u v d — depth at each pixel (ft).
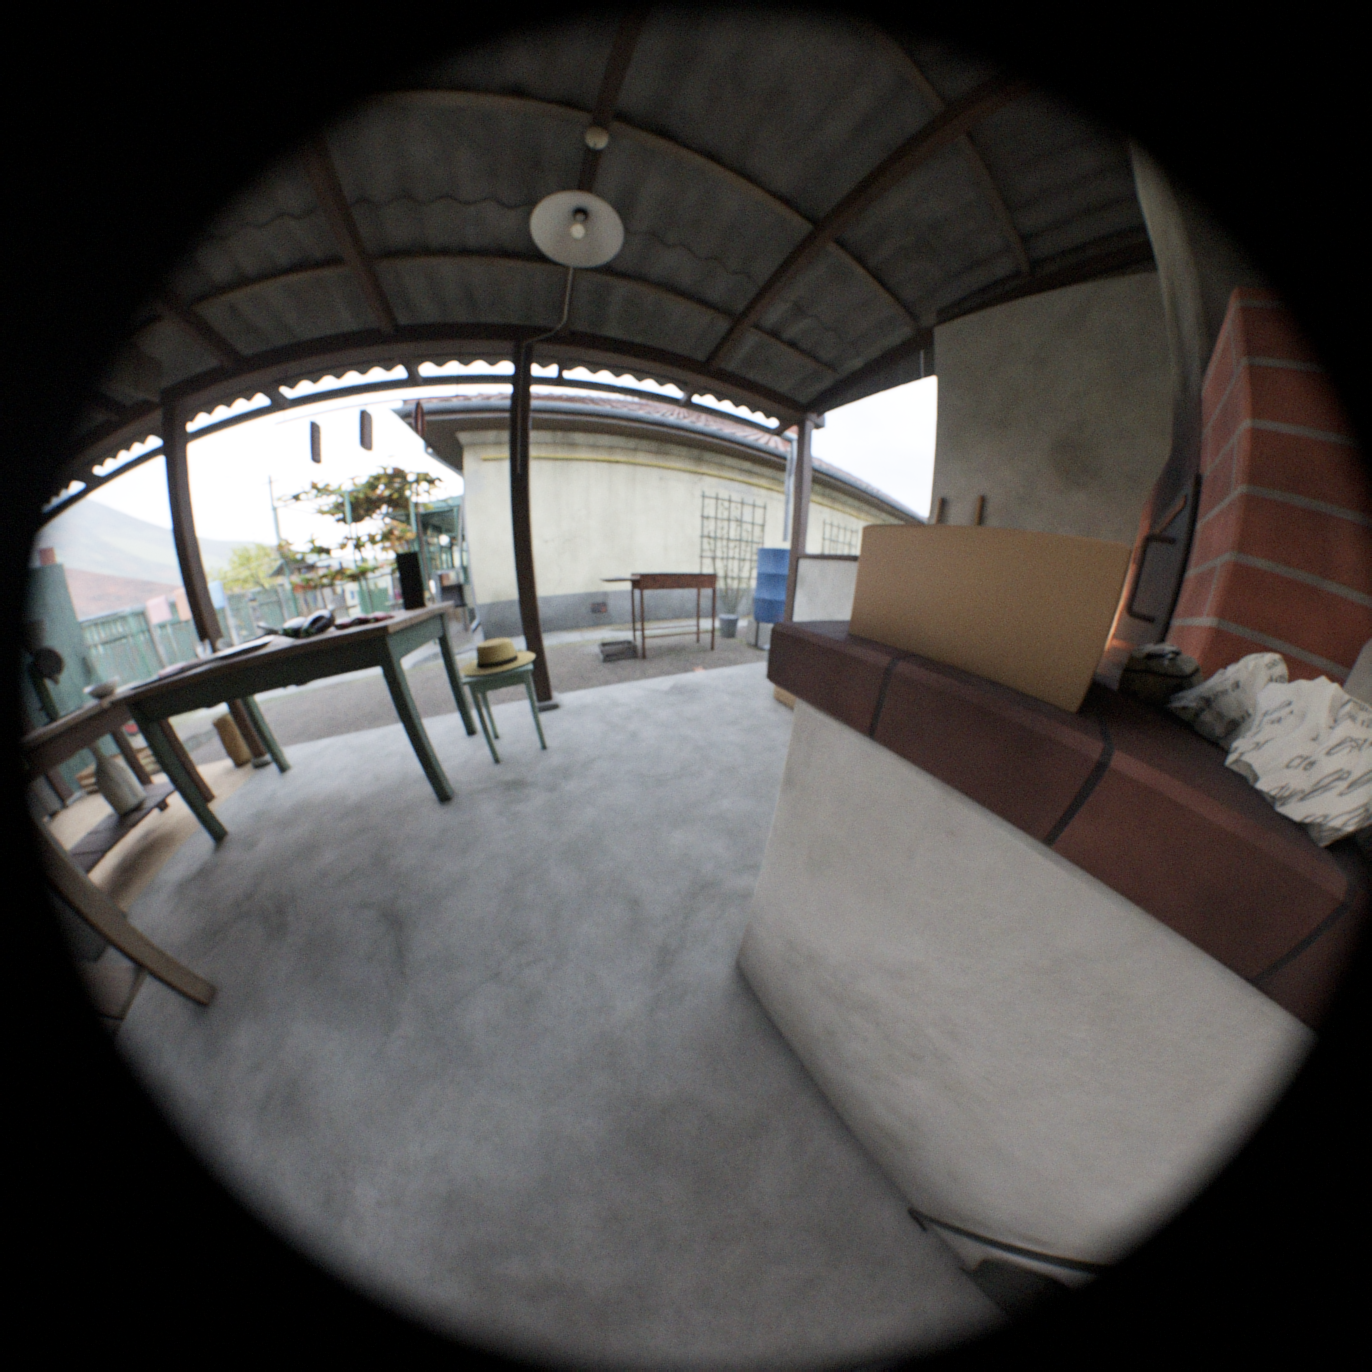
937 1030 0.446
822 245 1.578
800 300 2.912
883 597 0.629
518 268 1.663
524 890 2.227
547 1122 0.707
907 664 0.508
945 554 0.474
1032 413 2.109
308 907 1.224
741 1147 0.705
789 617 8.140
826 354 4.101
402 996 1.062
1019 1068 0.235
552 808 3.276
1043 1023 0.234
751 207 1.323
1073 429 1.753
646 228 1.584
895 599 0.602
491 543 10.006
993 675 0.438
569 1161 0.536
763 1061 1.180
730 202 1.234
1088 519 2.040
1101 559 0.236
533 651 5.139
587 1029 1.293
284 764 2.560
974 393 2.652
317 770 2.867
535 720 4.153
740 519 15.316
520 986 1.457
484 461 8.456
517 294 2.139
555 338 2.917
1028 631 0.367
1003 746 0.351
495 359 3.240
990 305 1.713
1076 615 0.290
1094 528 2.008
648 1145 0.695
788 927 1.090
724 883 2.554
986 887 0.401
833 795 0.782
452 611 8.941
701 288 2.732
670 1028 1.376
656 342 3.858
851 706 0.632
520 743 4.497
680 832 3.134
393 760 3.565
